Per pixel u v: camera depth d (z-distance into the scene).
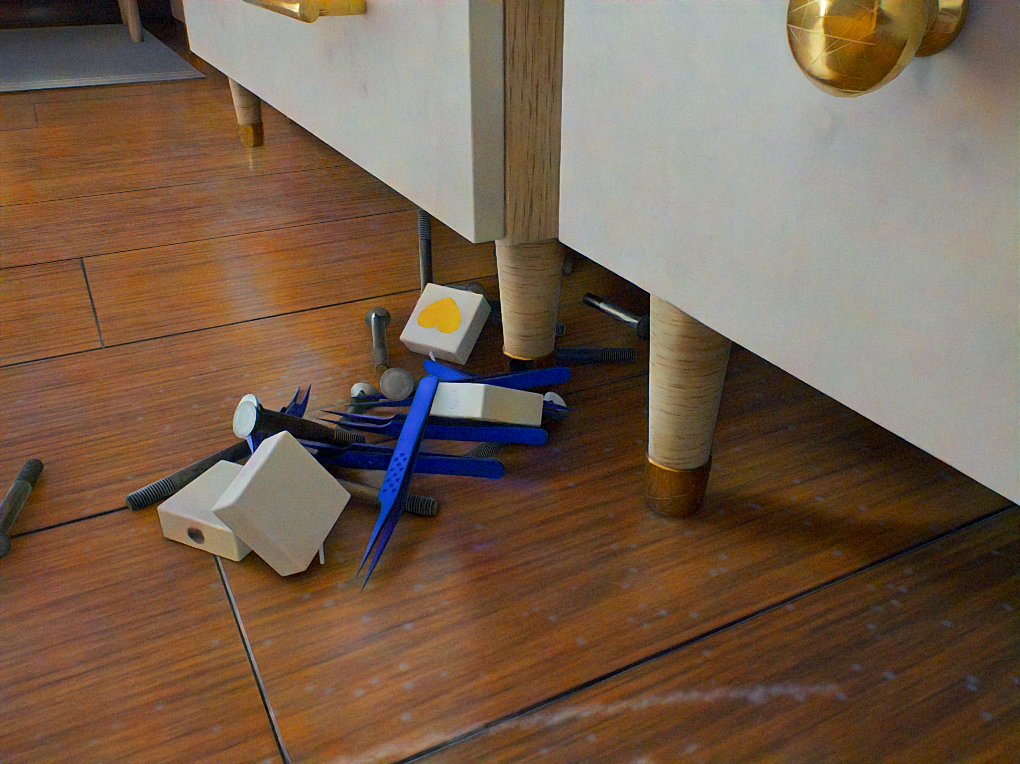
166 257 0.751
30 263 0.738
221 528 0.388
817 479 0.454
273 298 0.670
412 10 0.442
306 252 0.762
